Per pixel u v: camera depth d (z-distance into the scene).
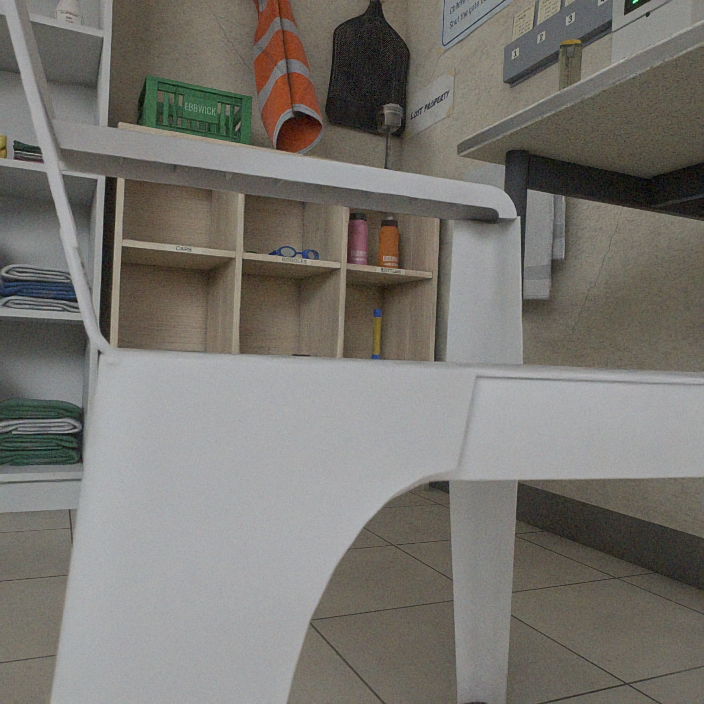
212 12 2.150
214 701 0.238
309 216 2.227
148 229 2.069
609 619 1.094
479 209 0.754
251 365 0.250
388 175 0.670
